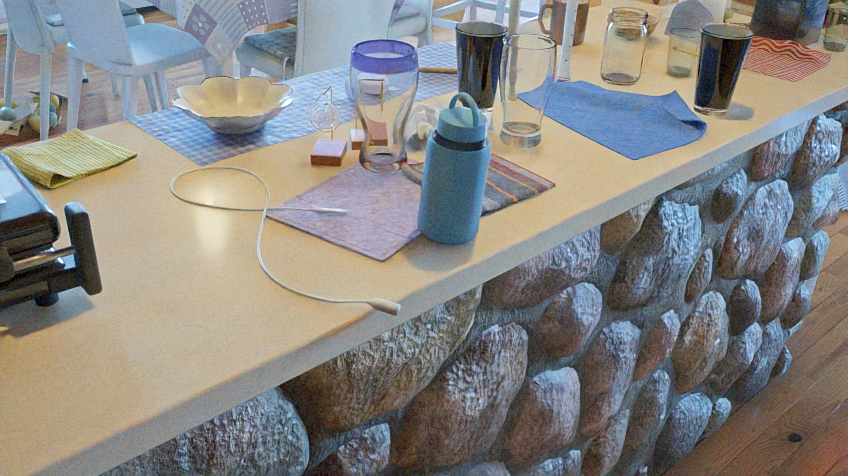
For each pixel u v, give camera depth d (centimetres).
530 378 133.2
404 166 121.2
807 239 201.5
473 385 118.7
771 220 173.3
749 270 179.8
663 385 169.3
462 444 124.0
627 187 122.0
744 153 155.3
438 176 100.6
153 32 332.1
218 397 81.6
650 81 163.5
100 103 383.8
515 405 133.9
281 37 316.0
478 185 101.8
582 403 150.1
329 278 98.0
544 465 149.1
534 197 118.1
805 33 185.5
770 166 163.3
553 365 137.6
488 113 135.7
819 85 165.2
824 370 231.7
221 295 94.1
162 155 125.7
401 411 112.4
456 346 113.8
